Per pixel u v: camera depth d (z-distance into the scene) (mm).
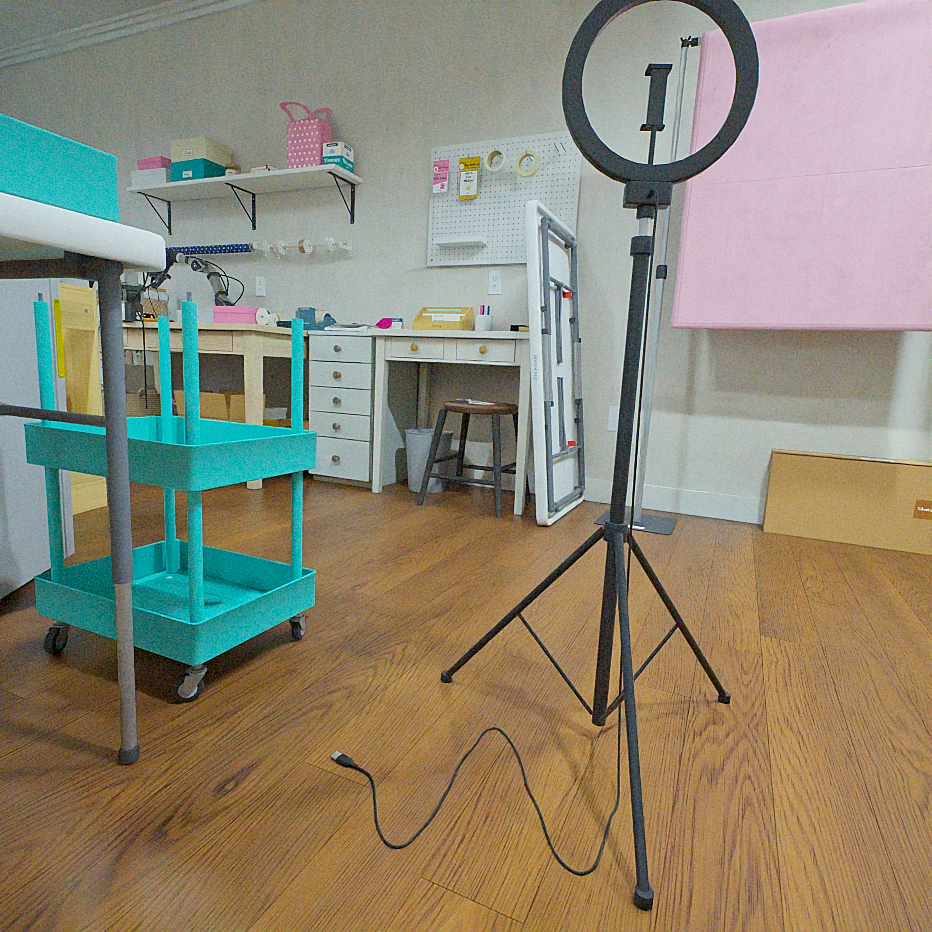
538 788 849
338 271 3280
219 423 1308
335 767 872
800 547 2199
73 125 4014
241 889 667
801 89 2021
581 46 803
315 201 3287
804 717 1069
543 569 1802
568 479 2639
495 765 894
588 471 2829
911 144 1919
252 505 2419
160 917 630
